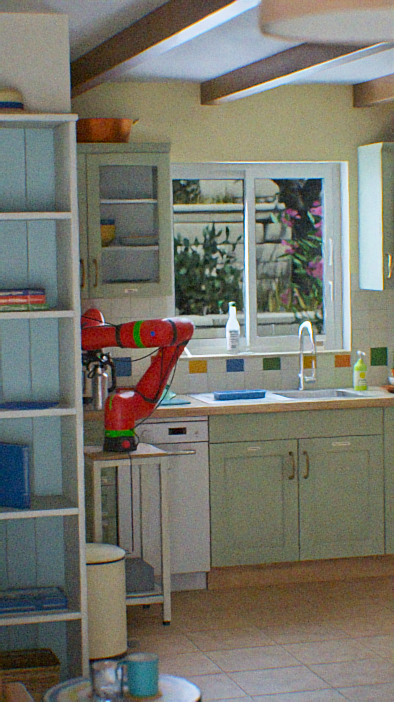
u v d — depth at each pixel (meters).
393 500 7.693
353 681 5.924
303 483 7.562
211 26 4.956
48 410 5.191
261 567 7.595
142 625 6.853
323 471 7.587
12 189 5.407
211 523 7.450
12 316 5.140
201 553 7.433
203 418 7.395
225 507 7.470
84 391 7.584
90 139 7.438
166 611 6.837
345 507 7.629
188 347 8.125
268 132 8.009
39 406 5.217
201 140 7.917
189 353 8.095
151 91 7.833
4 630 5.497
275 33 2.635
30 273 5.442
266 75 6.843
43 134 5.424
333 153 8.110
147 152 7.518
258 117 7.990
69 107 5.465
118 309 7.849
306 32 2.695
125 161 7.484
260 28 2.552
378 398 7.596
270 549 7.538
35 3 5.185
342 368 8.189
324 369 8.162
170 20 5.165
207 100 7.777
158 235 7.554
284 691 5.810
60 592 5.380
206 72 7.396
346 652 6.342
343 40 2.726
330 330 8.298
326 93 8.079
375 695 5.737
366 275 8.075
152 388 6.973
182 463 7.380
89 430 7.272
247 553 7.508
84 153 7.429
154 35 5.385
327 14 2.714
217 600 7.303
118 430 6.850
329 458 7.593
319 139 8.085
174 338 6.758
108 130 7.436
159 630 6.759
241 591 7.486
